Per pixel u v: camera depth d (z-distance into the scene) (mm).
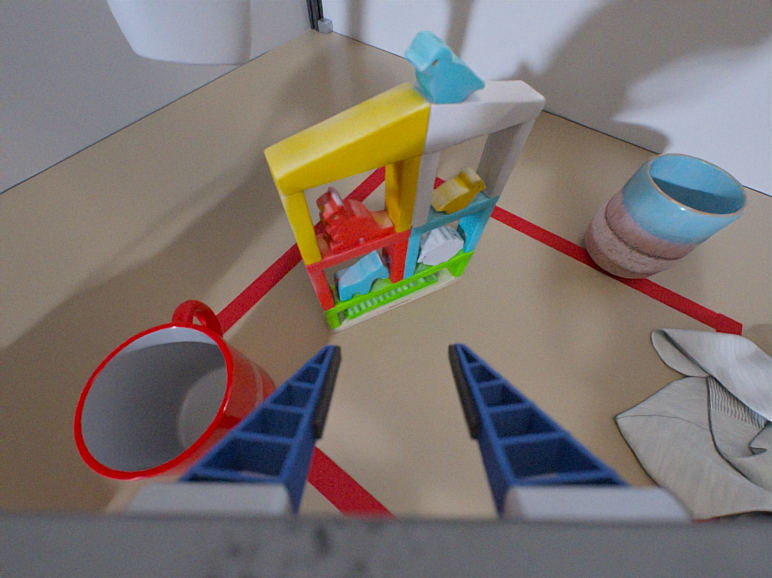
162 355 204
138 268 312
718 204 259
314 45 552
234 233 337
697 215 229
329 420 245
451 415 249
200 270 313
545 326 289
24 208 349
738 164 379
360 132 127
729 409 251
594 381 265
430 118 133
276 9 512
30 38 319
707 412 251
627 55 369
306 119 442
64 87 358
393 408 251
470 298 303
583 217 359
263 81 490
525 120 162
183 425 238
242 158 398
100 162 389
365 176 386
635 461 235
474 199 210
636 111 401
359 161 135
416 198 174
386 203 192
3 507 214
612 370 270
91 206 352
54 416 243
